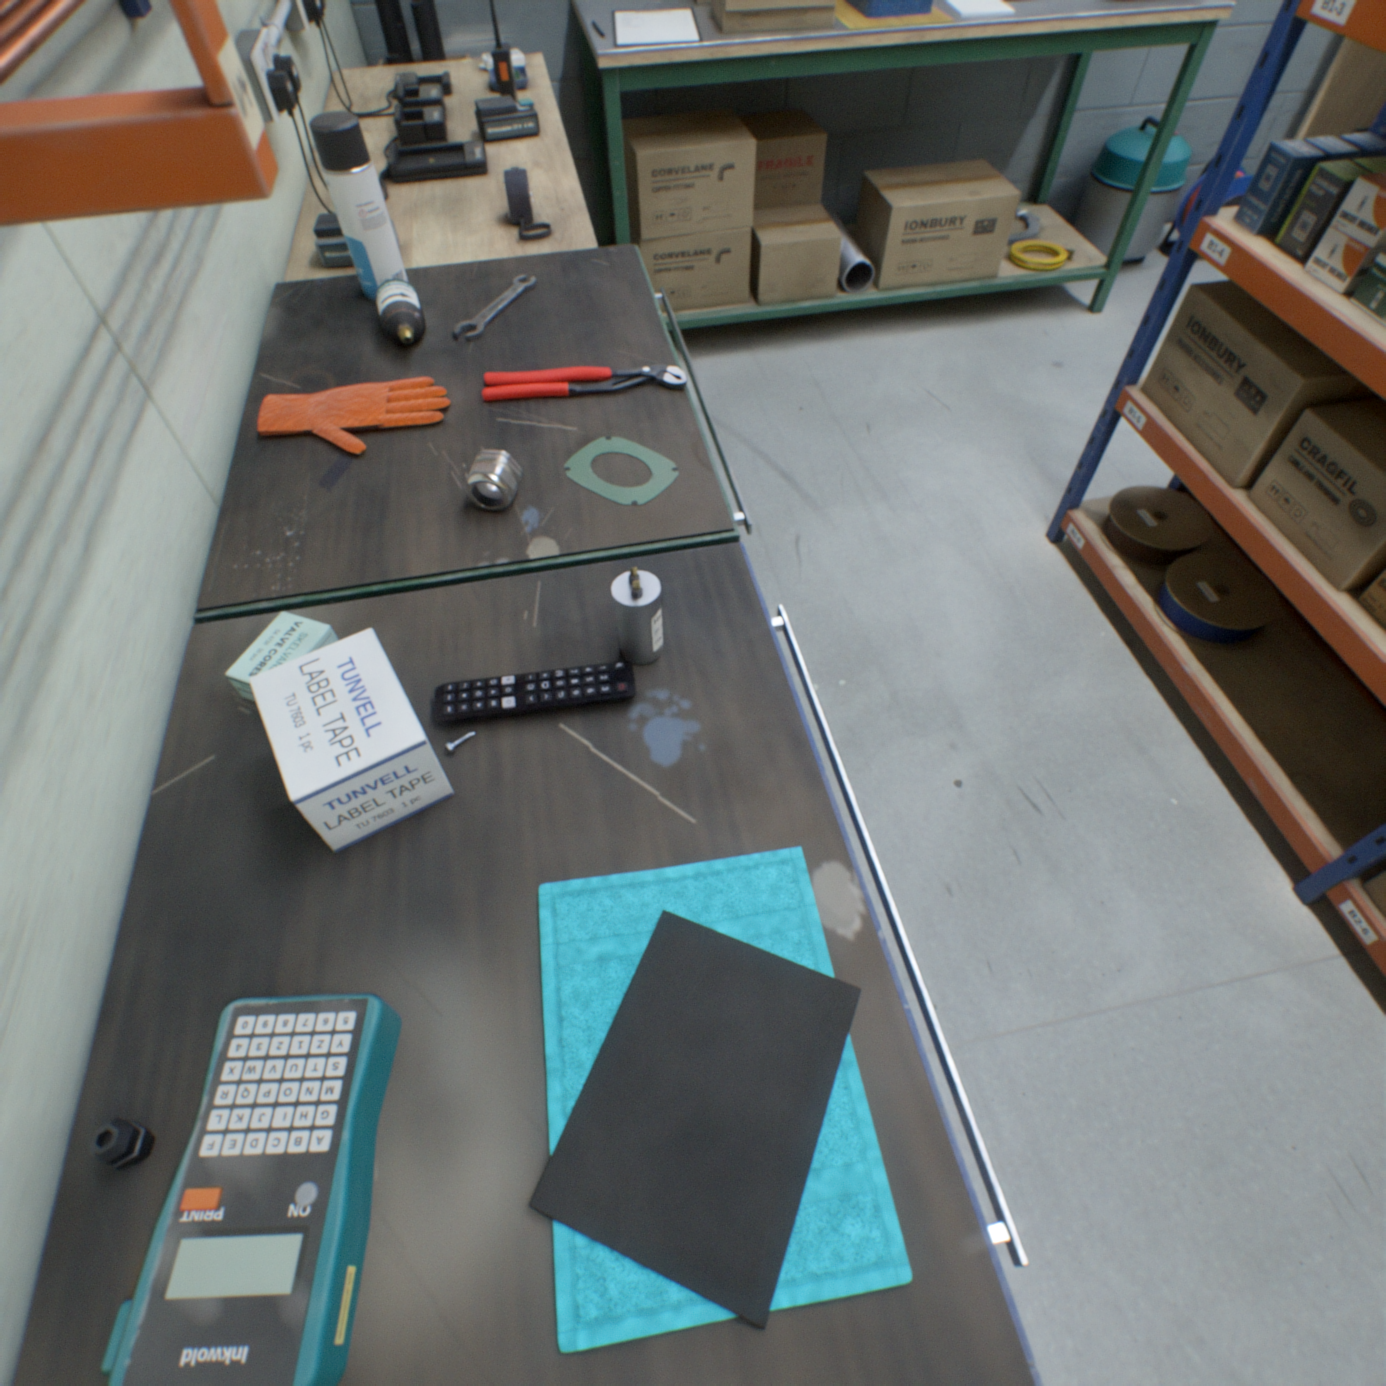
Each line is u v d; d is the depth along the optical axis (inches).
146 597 28.15
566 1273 17.92
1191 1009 56.62
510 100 61.73
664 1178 18.90
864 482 92.79
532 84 70.90
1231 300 61.35
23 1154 18.74
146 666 27.42
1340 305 51.55
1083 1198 49.84
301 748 22.85
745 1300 17.47
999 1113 52.83
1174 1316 46.22
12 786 20.39
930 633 78.52
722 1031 20.89
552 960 22.23
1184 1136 51.81
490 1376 16.96
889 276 106.16
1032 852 64.18
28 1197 18.66
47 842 21.29
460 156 59.46
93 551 25.51
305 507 34.48
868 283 106.64
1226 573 72.49
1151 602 74.22
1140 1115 52.60
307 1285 16.43
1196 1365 44.87
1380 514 51.46
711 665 28.77
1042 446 96.43
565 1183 18.87
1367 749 64.07
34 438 23.54
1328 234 52.31
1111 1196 49.88
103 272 28.97
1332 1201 49.48
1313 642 70.97
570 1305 17.57
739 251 100.52
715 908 23.07
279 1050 19.24
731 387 105.13
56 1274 18.14
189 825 25.15
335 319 44.26
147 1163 19.48
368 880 23.93
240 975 22.25
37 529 23.01
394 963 22.39
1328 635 55.19
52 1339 17.43
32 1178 18.87
